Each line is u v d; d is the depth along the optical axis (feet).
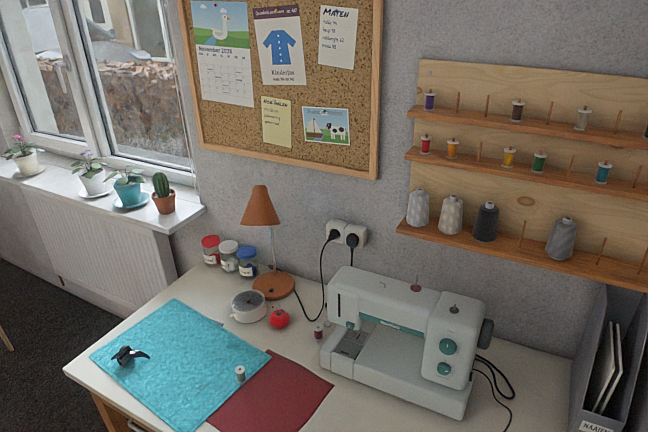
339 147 4.063
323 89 3.865
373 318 3.500
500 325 4.153
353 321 3.611
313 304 4.730
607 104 2.858
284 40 3.822
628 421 3.375
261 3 3.764
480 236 3.472
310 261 4.993
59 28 5.648
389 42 3.438
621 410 3.073
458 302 3.309
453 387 3.369
